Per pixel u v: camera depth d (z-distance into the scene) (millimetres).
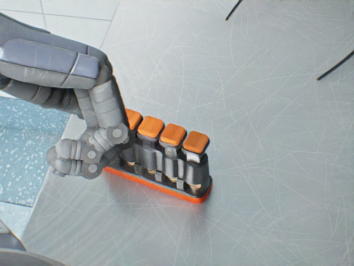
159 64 750
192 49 765
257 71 739
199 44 770
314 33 778
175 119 696
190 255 590
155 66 748
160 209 623
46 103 477
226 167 653
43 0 1547
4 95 1820
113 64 752
